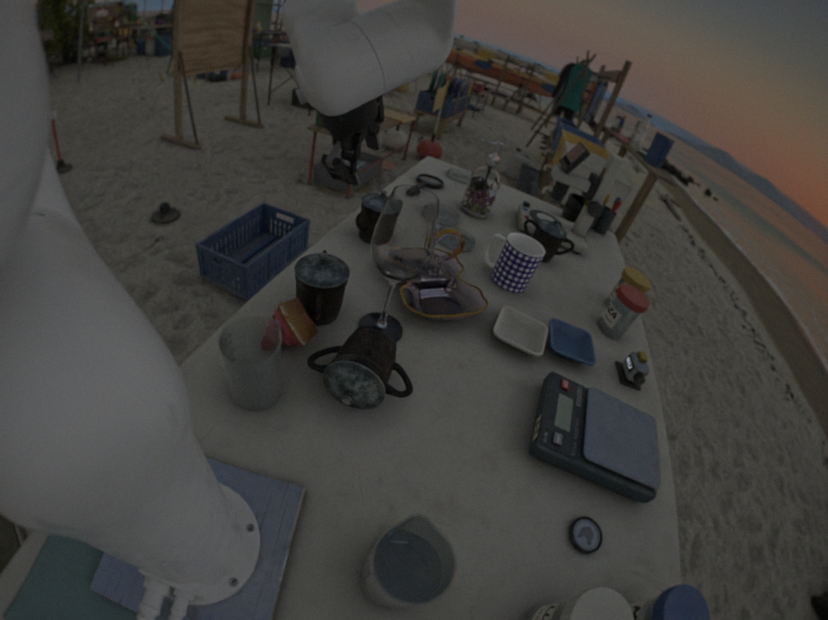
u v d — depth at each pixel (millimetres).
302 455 389
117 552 130
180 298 1442
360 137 451
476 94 5679
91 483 80
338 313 553
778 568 1007
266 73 5651
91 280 104
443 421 471
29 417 64
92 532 97
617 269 973
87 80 4126
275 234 1896
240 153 2687
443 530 362
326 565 307
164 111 3234
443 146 4029
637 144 2198
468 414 488
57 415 70
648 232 3863
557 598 320
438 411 481
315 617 267
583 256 967
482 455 445
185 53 2212
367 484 383
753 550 1085
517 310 653
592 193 891
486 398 517
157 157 2375
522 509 399
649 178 1705
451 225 889
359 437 425
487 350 591
